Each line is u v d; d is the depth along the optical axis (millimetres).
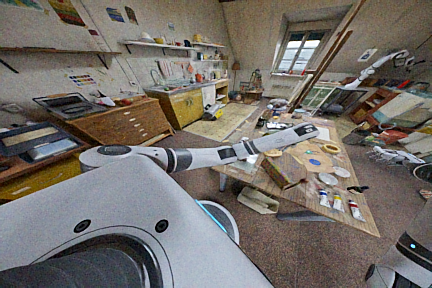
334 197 503
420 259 196
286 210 1058
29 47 844
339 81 2911
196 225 84
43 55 977
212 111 2359
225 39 2730
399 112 1774
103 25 1161
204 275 64
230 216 816
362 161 1588
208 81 2331
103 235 76
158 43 1522
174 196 102
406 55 1859
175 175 1362
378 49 2119
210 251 72
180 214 89
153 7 1407
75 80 1180
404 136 1789
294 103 1506
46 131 771
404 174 1412
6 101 941
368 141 1854
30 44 912
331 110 2704
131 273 60
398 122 1859
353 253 827
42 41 945
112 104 1215
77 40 1079
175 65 1996
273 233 917
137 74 1597
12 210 91
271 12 2069
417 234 207
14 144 658
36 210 91
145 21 1408
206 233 81
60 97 1155
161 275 63
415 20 1650
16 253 70
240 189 1224
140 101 1348
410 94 1755
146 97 1471
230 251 76
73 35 1049
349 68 2638
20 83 953
